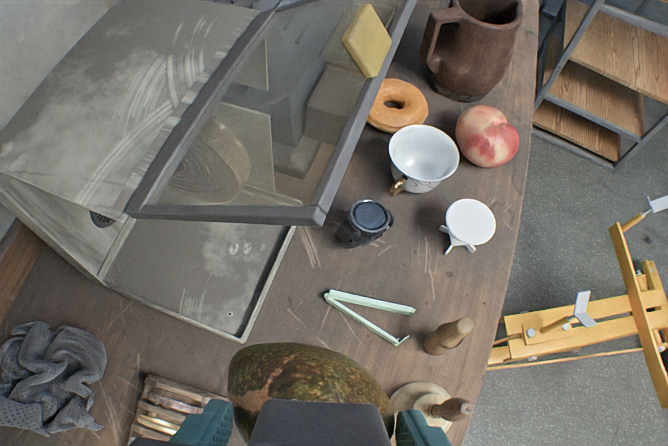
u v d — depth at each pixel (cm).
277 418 10.6
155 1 34.1
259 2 41.6
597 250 163.0
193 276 56.7
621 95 169.7
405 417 19.4
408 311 55.4
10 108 45.2
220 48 31.6
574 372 140.4
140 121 28.2
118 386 49.7
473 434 130.2
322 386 19.5
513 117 72.7
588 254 162.0
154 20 32.9
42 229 37.7
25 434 45.7
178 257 57.7
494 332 56.1
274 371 20.8
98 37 31.9
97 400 48.6
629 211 172.6
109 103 28.8
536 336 97.9
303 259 59.2
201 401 46.2
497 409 134.2
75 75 30.0
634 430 131.2
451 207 56.7
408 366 53.6
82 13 50.5
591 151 185.6
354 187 64.4
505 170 67.6
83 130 27.7
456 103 73.0
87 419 45.5
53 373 46.2
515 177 67.2
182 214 21.9
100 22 32.8
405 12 23.6
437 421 45.3
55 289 54.5
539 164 179.5
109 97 29.1
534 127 188.5
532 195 172.3
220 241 59.1
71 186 25.8
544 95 164.2
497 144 60.9
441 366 53.8
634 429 131.4
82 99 28.9
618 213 171.7
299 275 58.2
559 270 158.2
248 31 31.8
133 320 53.8
